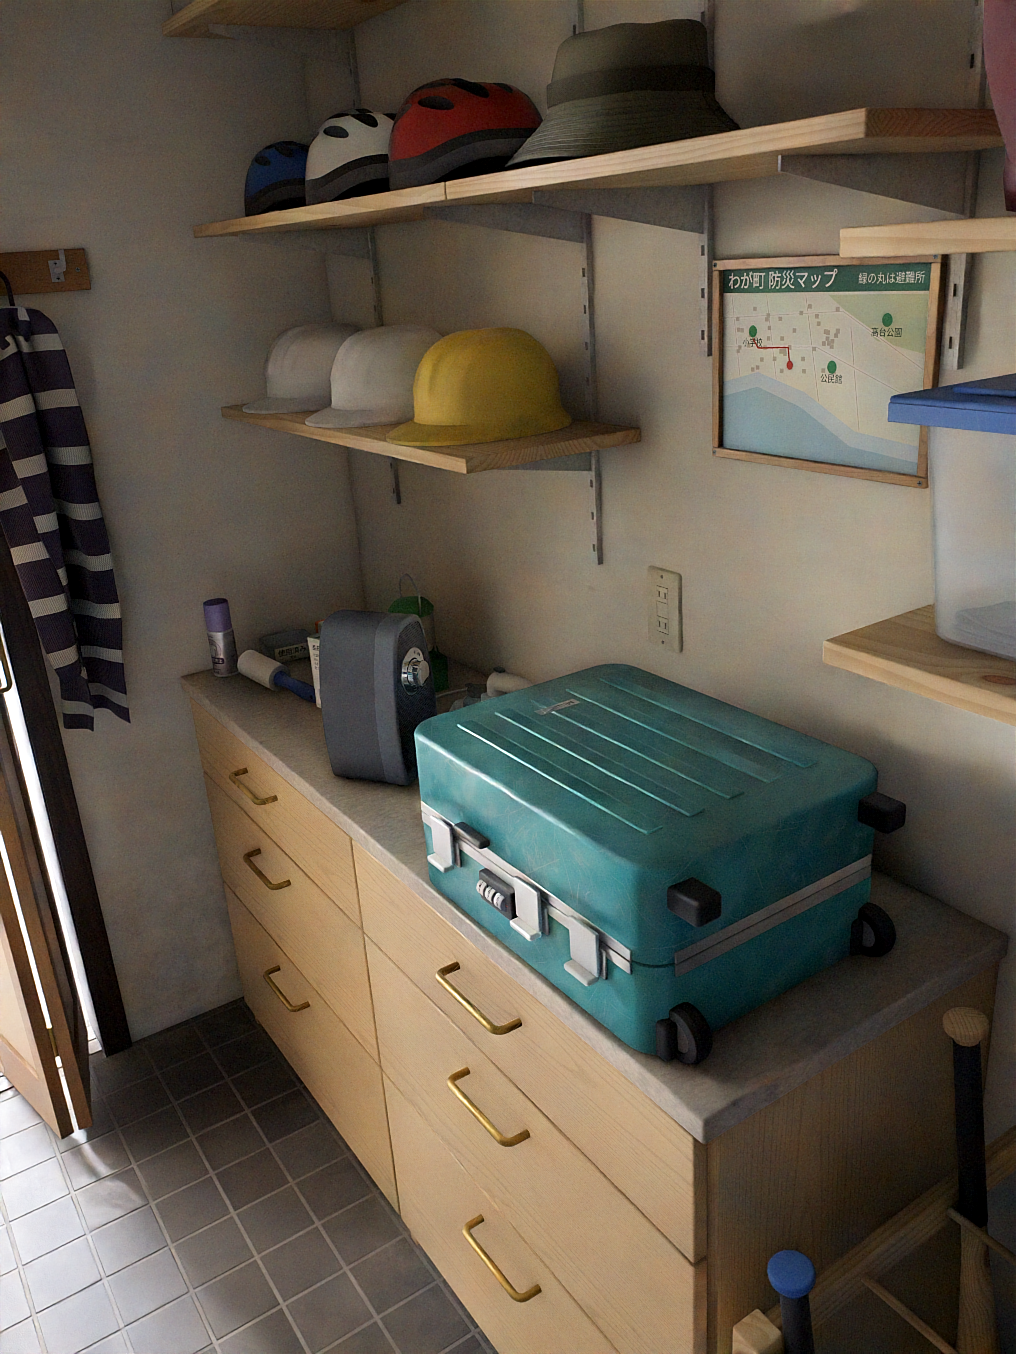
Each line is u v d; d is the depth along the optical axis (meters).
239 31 1.820
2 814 1.945
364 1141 1.942
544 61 1.520
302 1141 2.147
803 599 1.366
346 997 1.820
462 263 1.815
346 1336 1.752
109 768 2.260
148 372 2.096
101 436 2.079
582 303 1.564
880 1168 1.221
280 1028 2.245
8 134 1.867
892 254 0.723
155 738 2.298
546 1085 1.266
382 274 2.048
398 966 1.586
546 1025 1.227
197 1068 2.364
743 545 1.430
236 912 2.313
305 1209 1.992
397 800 1.628
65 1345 1.768
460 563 2.074
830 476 1.282
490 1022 1.278
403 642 1.607
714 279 1.340
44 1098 2.170
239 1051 2.407
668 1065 1.068
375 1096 1.822
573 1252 1.319
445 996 1.456
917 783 1.288
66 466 1.964
